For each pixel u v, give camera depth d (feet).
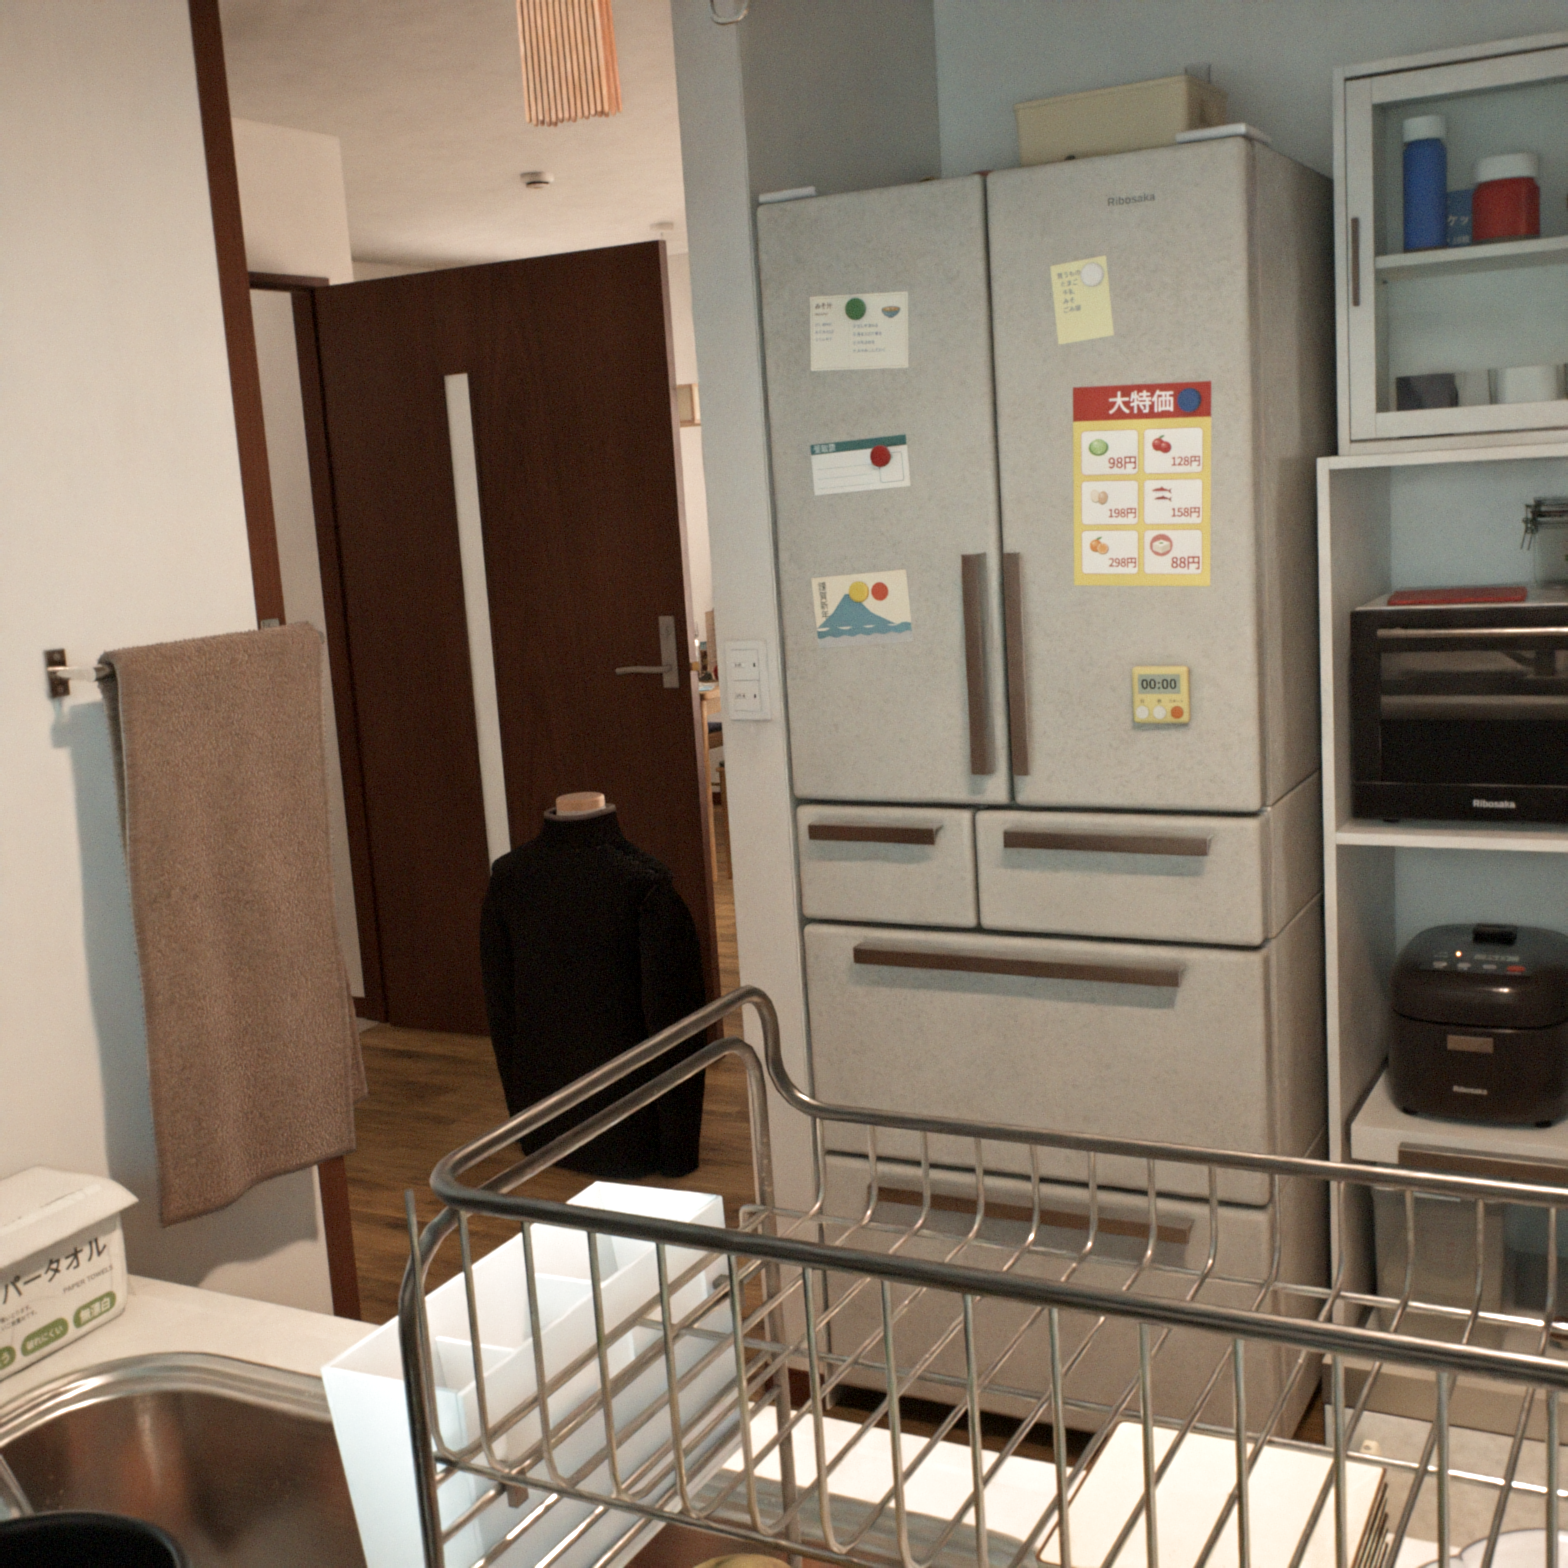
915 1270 1.276
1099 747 8.102
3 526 4.582
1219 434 7.622
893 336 8.219
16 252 4.600
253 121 15.140
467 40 12.922
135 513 4.949
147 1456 4.275
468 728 15.778
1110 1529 3.090
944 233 8.027
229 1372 4.273
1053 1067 8.473
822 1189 2.036
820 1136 2.028
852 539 8.488
